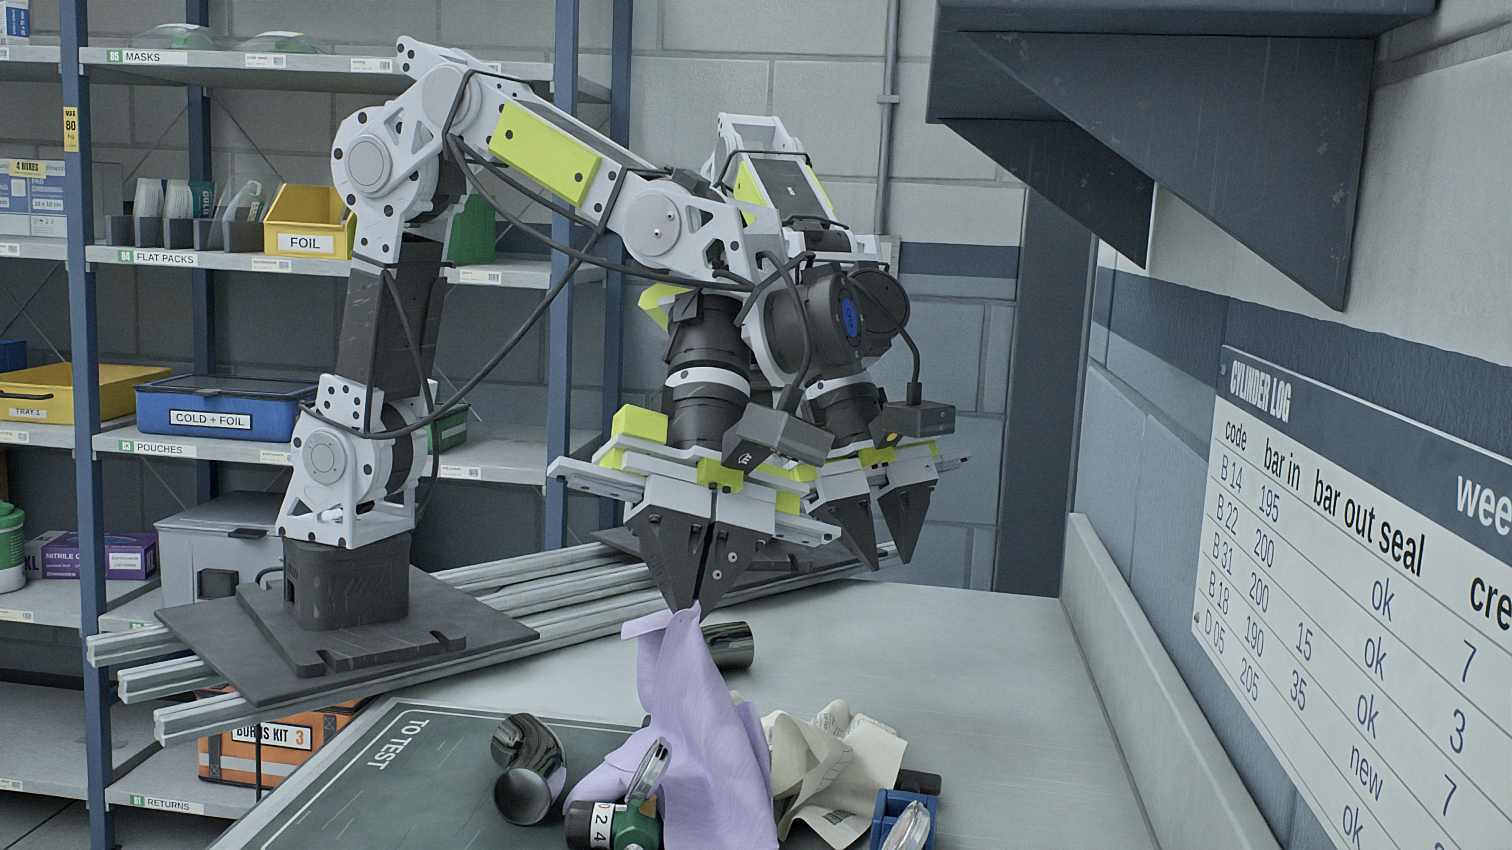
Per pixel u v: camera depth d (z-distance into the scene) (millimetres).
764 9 2305
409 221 903
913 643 1069
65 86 2077
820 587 1214
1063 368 2184
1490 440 422
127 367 2513
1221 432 749
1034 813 775
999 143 1048
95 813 2277
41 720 2543
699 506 743
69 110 2081
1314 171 559
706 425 763
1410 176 507
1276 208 564
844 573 1249
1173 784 714
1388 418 495
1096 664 996
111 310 2596
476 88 831
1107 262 1268
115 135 2538
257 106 2483
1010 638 1095
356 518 977
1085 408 1347
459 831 718
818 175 2335
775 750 728
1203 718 715
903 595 1203
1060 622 1147
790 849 716
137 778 2316
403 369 932
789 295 776
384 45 2427
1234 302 764
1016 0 507
